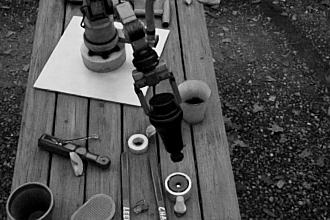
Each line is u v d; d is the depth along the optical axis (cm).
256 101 264.4
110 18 155.3
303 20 305.0
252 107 261.8
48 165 141.9
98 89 158.5
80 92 157.9
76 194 135.5
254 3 316.1
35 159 143.1
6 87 273.1
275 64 280.7
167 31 175.4
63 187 137.0
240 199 227.5
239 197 228.1
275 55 286.1
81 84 160.1
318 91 268.3
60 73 163.4
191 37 174.6
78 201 134.1
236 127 252.7
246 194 229.0
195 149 144.4
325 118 255.9
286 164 238.9
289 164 239.0
